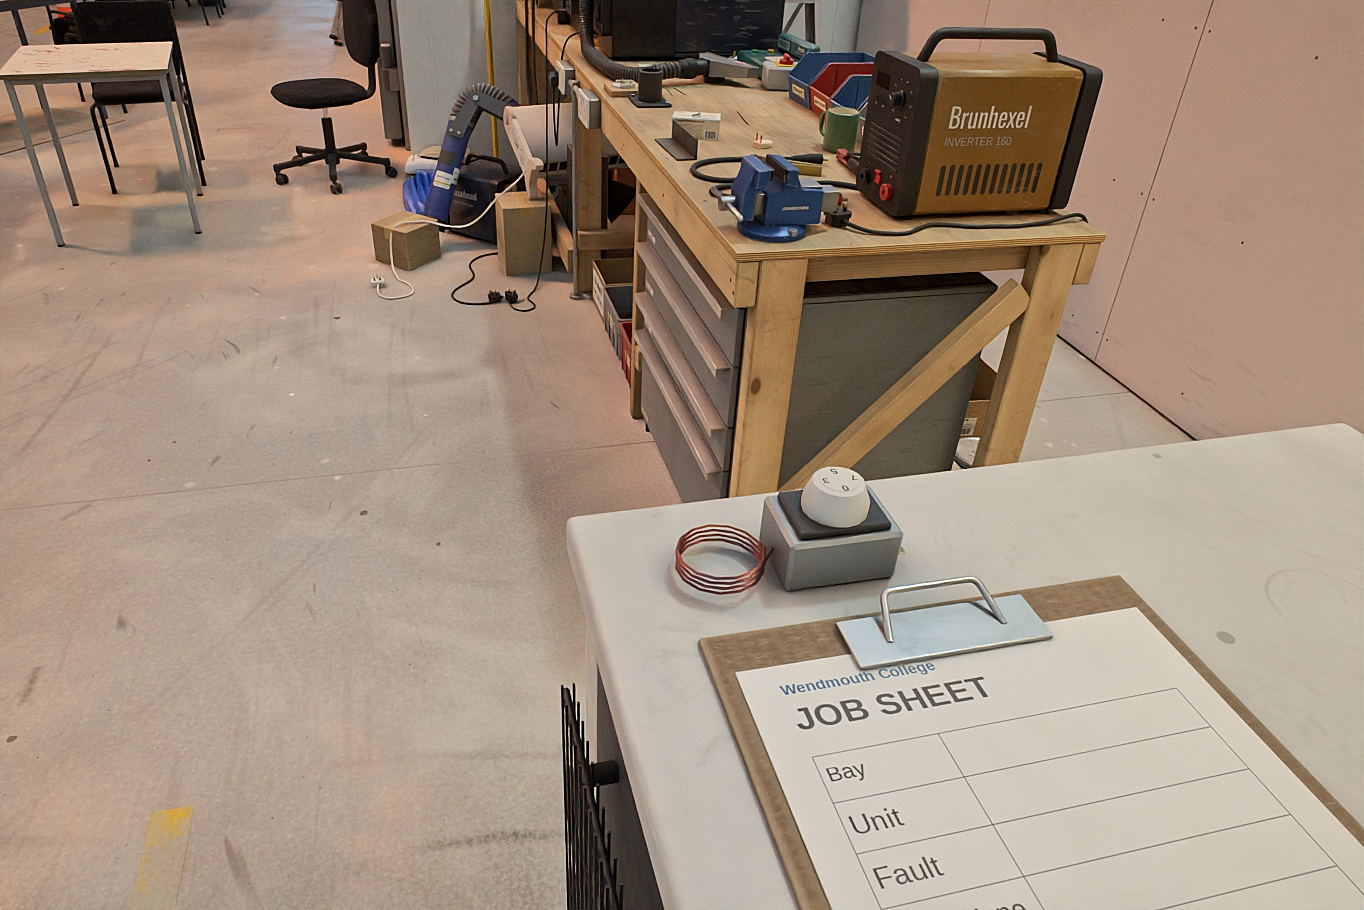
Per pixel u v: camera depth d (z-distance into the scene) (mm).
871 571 471
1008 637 435
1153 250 3128
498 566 2382
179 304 3577
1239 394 2849
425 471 2717
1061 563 494
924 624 440
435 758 1881
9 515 2463
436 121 4710
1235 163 2774
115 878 1634
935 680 414
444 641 2154
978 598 463
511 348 3382
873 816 354
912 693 407
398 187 4838
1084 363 3486
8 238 4062
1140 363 3242
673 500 2652
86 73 3703
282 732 1916
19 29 5577
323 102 4539
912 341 2055
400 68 5137
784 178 1708
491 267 3998
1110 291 3349
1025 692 410
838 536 457
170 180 4799
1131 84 3141
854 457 2053
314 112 6042
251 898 1615
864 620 441
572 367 3282
